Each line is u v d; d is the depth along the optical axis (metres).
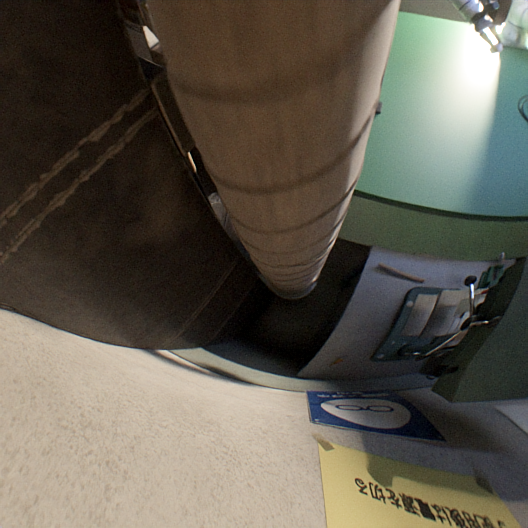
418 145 0.835
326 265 1.099
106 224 0.152
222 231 0.336
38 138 0.109
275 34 0.089
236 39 0.089
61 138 0.124
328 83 0.106
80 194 0.134
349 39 0.104
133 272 0.172
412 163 0.775
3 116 0.089
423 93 1.060
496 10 3.148
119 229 0.164
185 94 0.120
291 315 0.832
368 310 0.455
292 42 0.092
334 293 0.939
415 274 0.535
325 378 0.181
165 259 0.219
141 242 0.187
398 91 1.088
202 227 0.284
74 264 0.111
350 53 0.106
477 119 0.889
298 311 0.854
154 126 0.200
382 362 0.215
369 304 0.474
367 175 0.759
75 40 0.131
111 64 0.157
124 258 0.164
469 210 0.578
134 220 0.181
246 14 0.084
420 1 2.340
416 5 2.375
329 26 0.095
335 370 0.224
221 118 0.115
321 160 0.139
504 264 0.408
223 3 0.083
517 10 1.218
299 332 0.726
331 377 0.183
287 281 0.351
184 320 0.251
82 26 0.135
